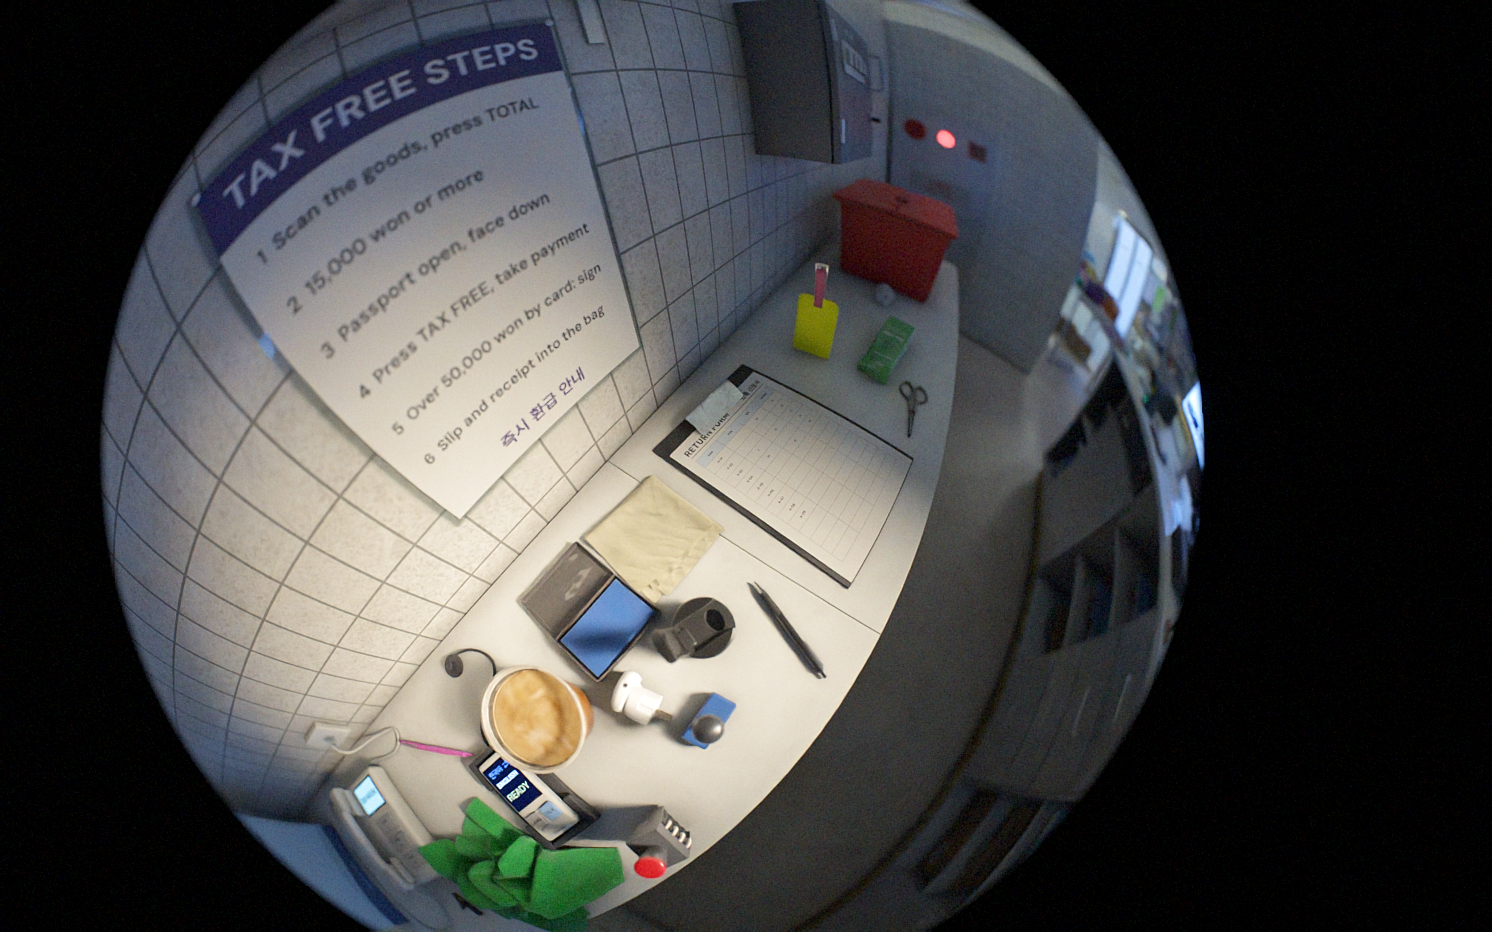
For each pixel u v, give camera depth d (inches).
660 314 17.14
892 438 16.82
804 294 18.50
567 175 9.08
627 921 13.29
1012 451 46.01
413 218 6.35
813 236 28.57
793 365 21.30
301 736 6.75
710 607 12.88
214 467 3.78
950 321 21.71
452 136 5.55
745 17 6.80
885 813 20.26
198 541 3.19
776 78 10.09
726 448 18.39
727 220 17.22
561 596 15.33
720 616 13.72
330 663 8.85
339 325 6.20
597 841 8.00
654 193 12.45
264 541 5.81
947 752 22.59
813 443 17.53
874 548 13.80
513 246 9.32
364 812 6.31
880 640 37.17
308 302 5.10
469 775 10.12
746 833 24.64
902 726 28.49
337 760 9.04
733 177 15.47
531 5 3.17
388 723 11.61
